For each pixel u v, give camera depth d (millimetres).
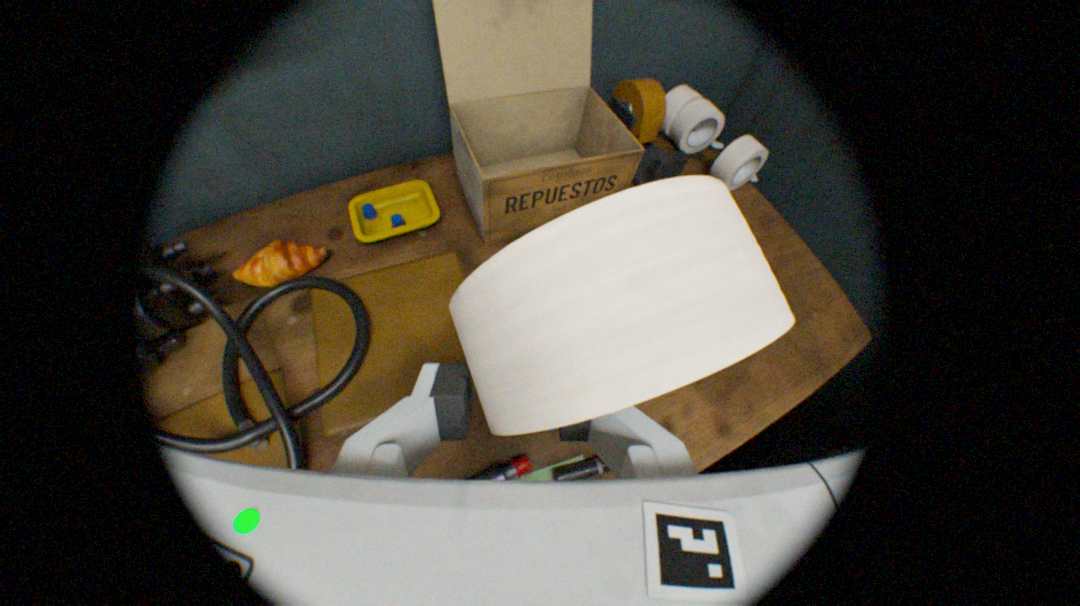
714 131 567
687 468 67
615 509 52
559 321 63
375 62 398
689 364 57
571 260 63
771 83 615
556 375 63
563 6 397
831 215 605
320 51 357
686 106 541
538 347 66
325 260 448
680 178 66
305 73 371
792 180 663
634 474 67
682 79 617
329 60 371
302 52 348
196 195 426
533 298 66
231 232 464
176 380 356
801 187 649
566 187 428
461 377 96
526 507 53
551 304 64
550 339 64
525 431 70
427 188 489
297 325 402
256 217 479
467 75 420
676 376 57
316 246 458
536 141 538
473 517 51
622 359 59
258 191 474
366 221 478
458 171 514
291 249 413
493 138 506
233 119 371
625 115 518
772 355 417
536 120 503
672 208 63
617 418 82
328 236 467
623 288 60
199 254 443
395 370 383
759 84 642
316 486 55
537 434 359
